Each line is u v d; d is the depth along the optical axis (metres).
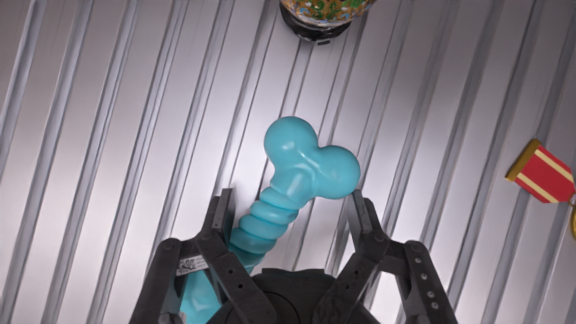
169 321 0.126
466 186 0.221
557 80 0.227
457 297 0.224
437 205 0.227
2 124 0.211
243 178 0.216
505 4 0.217
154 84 0.215
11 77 0.209
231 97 0.214
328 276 0.145
